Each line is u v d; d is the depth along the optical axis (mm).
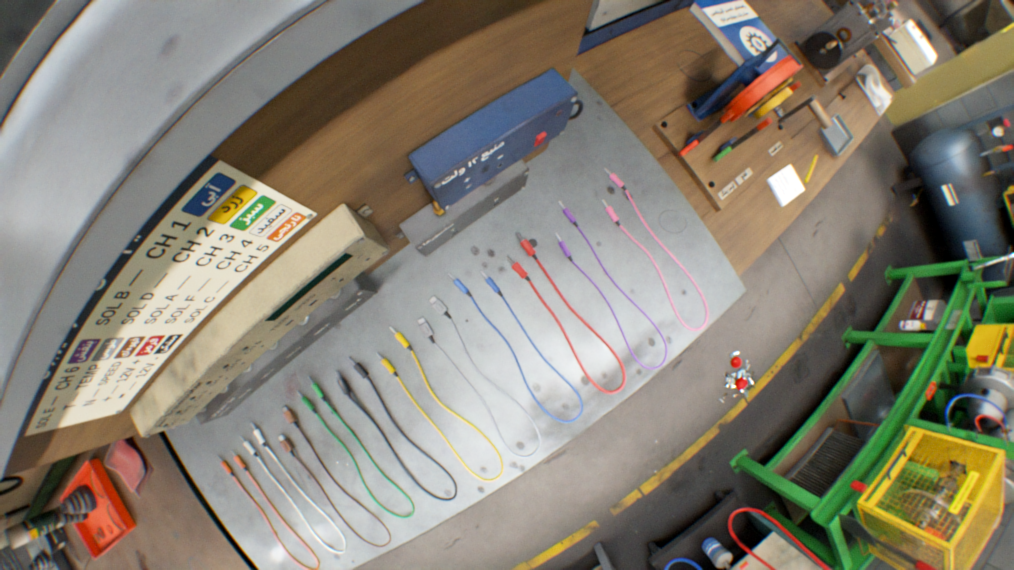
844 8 436
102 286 146
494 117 297
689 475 1349
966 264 873
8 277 81
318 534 496
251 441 506
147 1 88
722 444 1357
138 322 200
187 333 271
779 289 1398
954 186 976
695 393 1373
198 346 286
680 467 1352
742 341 1385
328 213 294
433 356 515
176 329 251
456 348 516
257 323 289
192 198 161
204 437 506
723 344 1384
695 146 572
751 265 1405
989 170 779
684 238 524
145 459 500
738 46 601
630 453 1359
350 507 500
